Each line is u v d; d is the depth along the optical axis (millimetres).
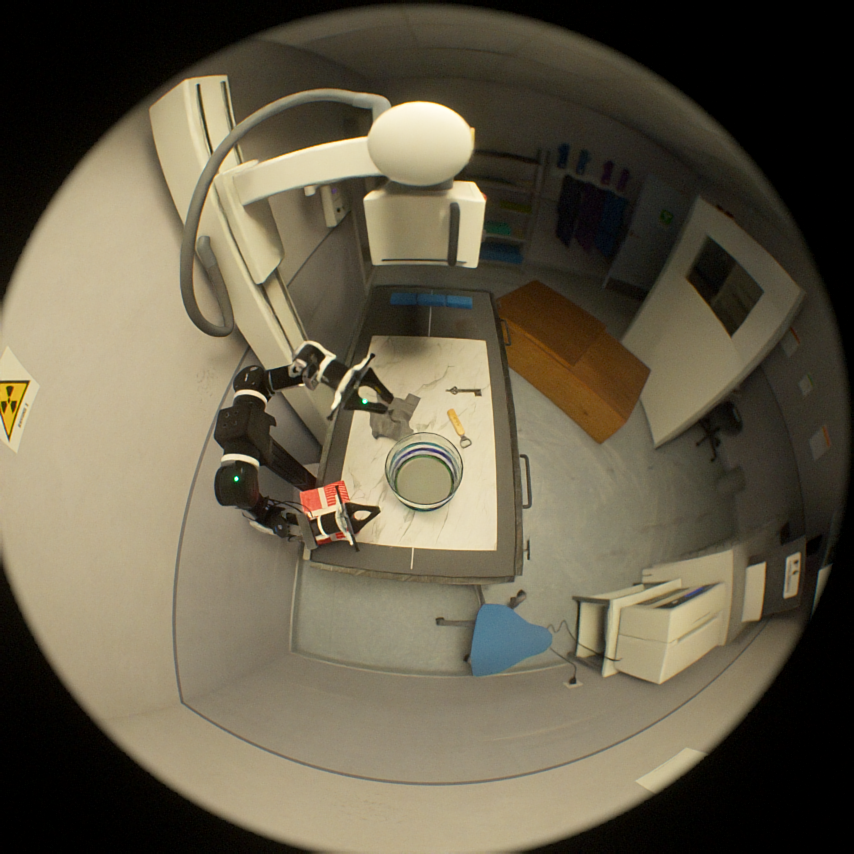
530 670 1080
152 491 494
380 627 1338
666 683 417
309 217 1144
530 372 2010
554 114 1056
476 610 1377
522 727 522
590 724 405
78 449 246
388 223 441
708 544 1335
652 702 346
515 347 1967
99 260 189
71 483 217
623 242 2180
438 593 1436
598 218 1848
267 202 480
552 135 1340
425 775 296
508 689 886
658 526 1505
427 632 1322
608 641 850
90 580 205
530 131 1377
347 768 297
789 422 652
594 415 1711
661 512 1553
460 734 532
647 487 1662
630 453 1806
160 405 526
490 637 878
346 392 522
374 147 232
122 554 343
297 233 1082
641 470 1733
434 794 204
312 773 236
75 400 232
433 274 2903
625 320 2628
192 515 655
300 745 359
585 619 1183
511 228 2663
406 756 396
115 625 225
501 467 962
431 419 1057
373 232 461
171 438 578
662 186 1186
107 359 316
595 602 1100
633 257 2308
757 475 1102
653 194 1364
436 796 194
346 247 1815
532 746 383
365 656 1243
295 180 365
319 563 806
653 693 403
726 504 1468
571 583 1405
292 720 493
